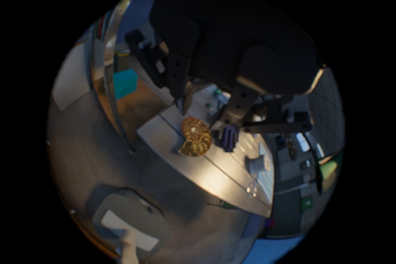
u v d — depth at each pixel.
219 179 0.192
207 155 0.207
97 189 0.291
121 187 0.456
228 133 0.267
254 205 0.209
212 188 0.171
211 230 0.590
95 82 0.408
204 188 0.162
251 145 0.372
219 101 0.370
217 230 0.610
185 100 0.082
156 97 0.801
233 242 0.518
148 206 0.451
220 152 0.235
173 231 0.450
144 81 1.087
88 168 0.307
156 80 0.059
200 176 0.172
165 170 0.751
